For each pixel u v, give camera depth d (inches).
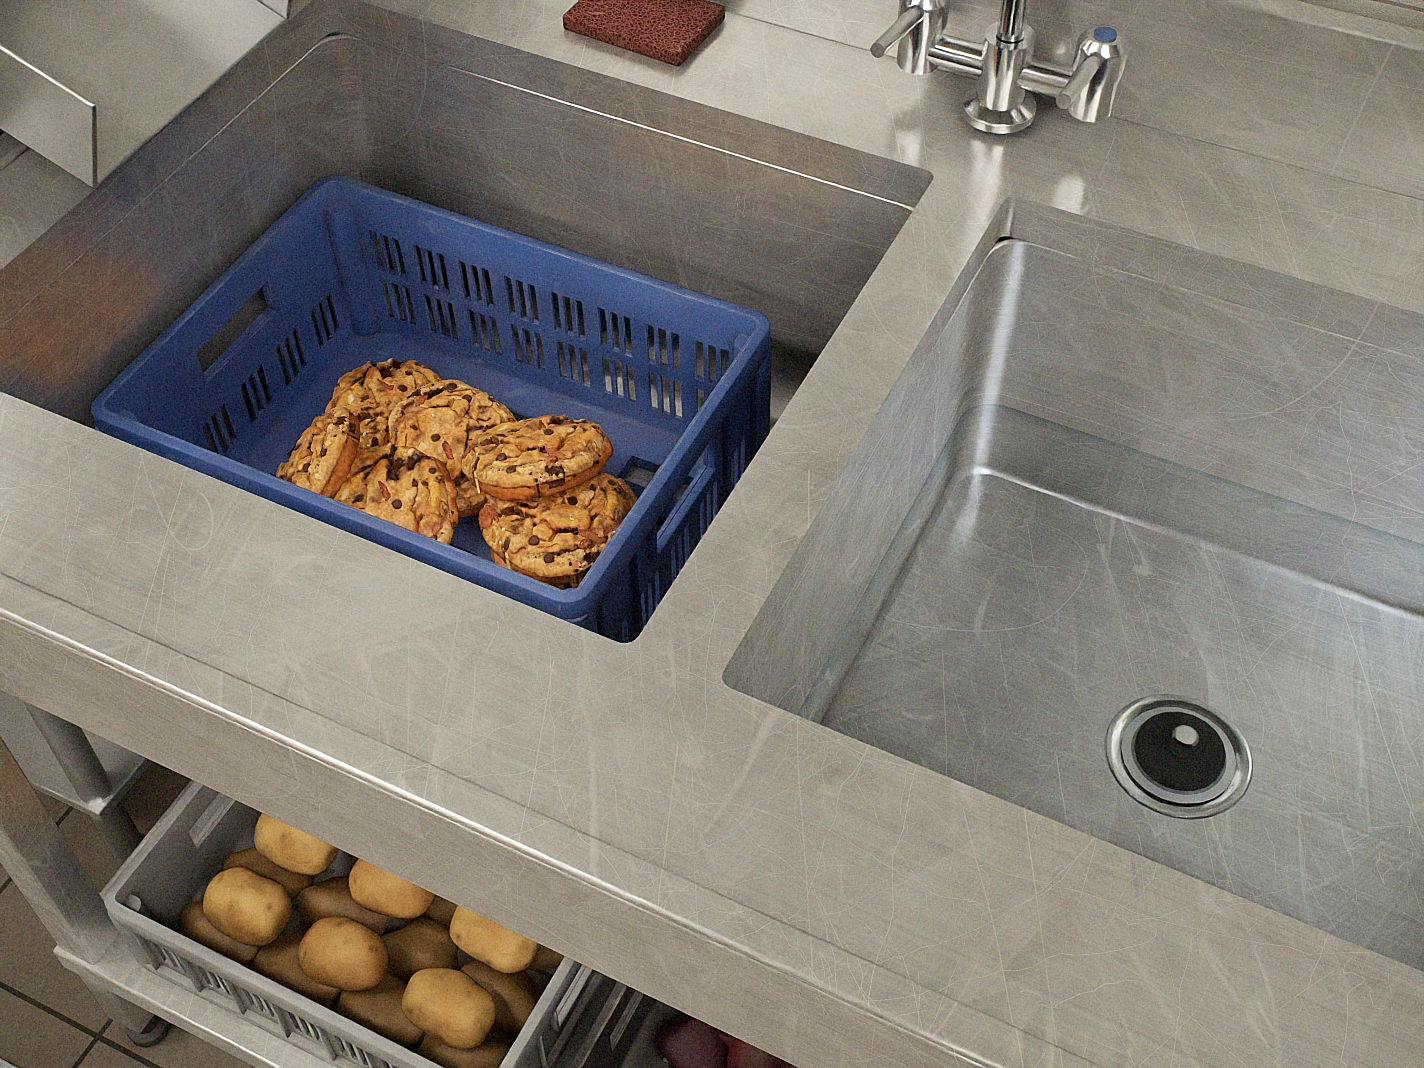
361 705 32.77
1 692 65.29
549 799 31.37
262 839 57.76
